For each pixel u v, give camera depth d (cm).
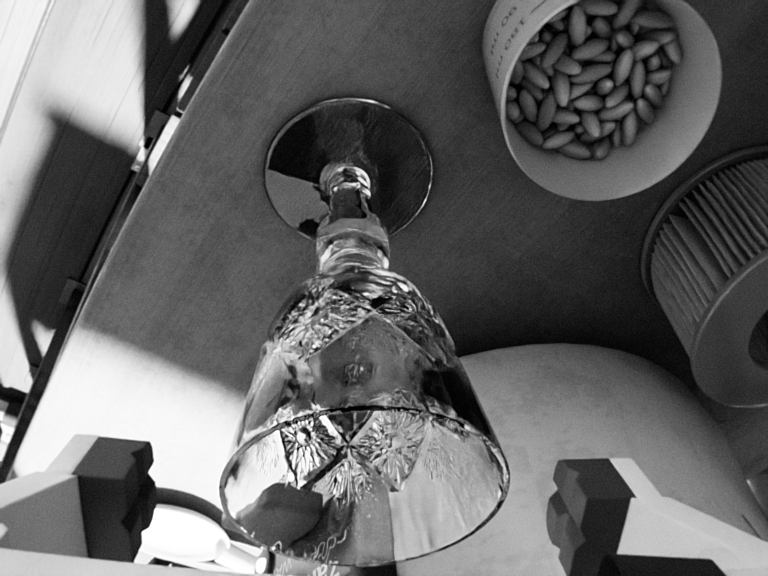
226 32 59.7
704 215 27.5
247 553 44.7
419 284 31.4
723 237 26.2
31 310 100.4
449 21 23.4
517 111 21.8
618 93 21.6
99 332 31.9
